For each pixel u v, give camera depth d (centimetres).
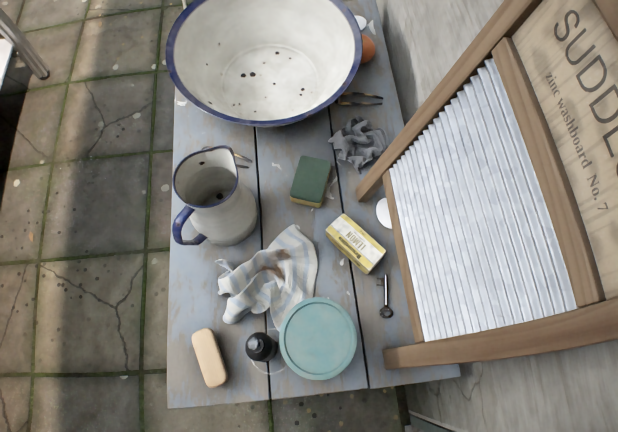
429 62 76.2
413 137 57.7
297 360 57.1
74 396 119.3
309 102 87.4
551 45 35.4
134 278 134.5
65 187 147.0
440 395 88.6
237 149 83.0
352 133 82.7
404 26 89.1
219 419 118.7
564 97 34.4
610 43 29.1
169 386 65.6
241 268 68.5
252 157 82.4
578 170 33.2
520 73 38.5
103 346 125.8
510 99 39.7
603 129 30.5
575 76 33.0
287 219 77.2
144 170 150.1
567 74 33.9
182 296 71.3
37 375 121.2
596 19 30.2
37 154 152.4
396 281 72.9
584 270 31.5
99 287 133.1
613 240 29.8
